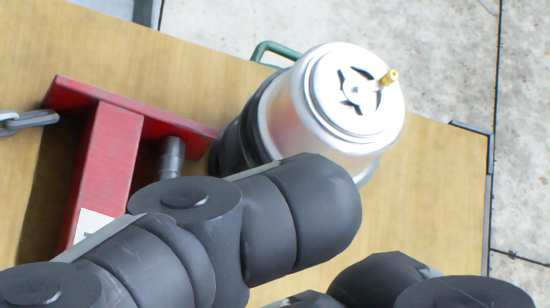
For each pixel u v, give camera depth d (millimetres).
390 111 760
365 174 796
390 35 2155
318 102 745
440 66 2166
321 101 746
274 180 238
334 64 758
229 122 868
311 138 750
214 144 852
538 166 2160
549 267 2101
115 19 866
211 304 229
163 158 815
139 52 864
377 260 264
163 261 218
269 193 235
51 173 812
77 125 830
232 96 876
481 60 2198
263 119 785
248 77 885
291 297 262
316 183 237
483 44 2211
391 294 253
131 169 791
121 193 784
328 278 851
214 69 878
